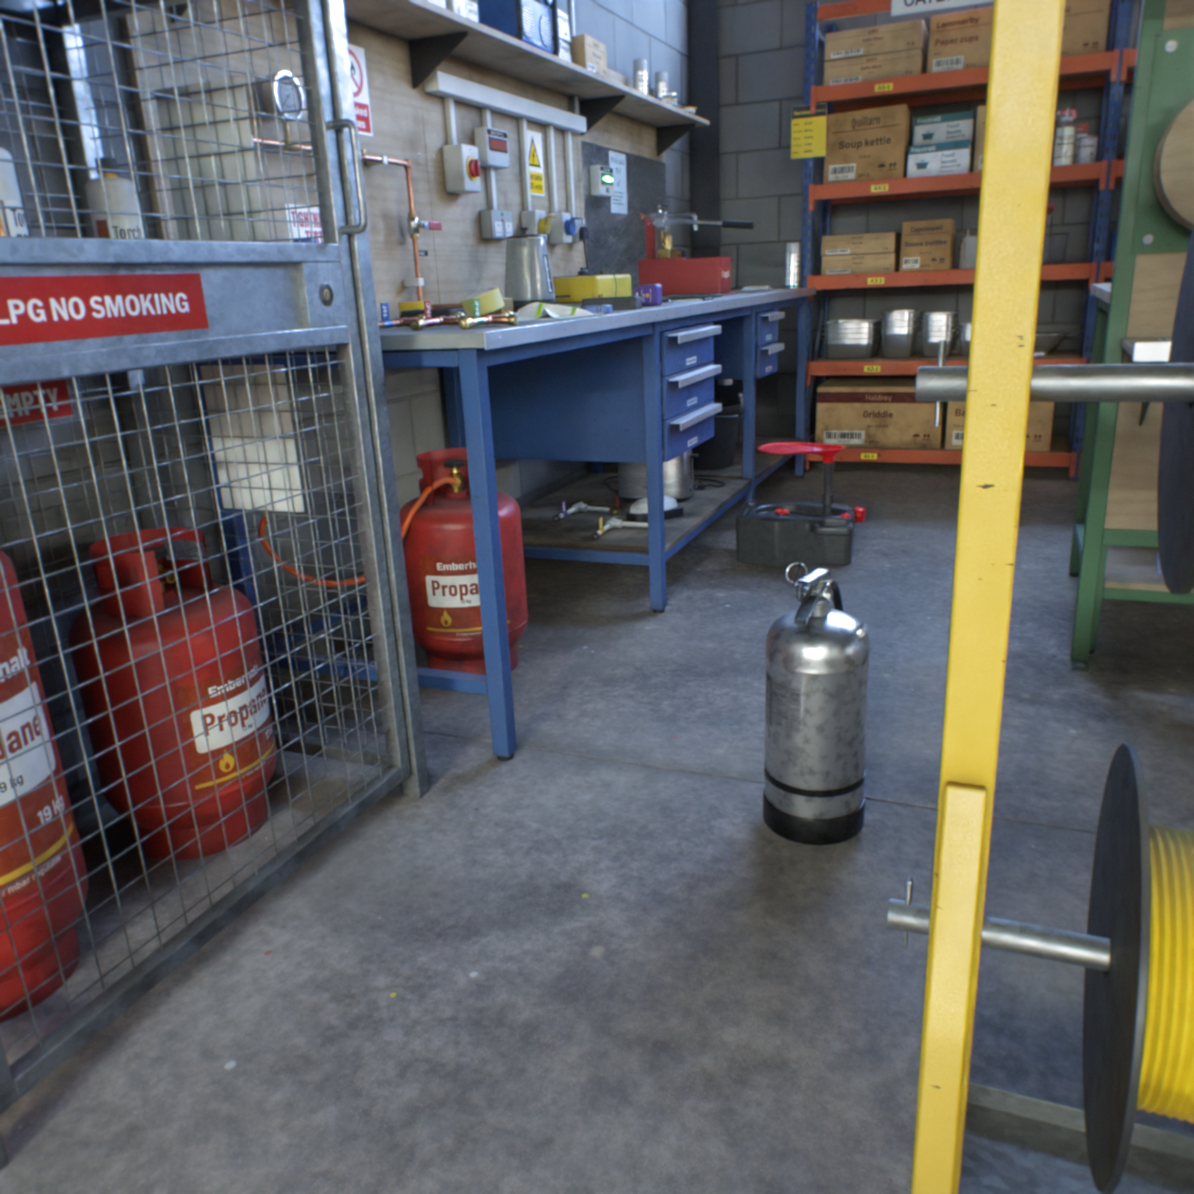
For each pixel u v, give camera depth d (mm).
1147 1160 1071
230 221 1777
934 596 3059
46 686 1889
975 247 4832
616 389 2908
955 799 749
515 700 2447
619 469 3612
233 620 1759
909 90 4301
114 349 1250
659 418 2850
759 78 4974
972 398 675
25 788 1377
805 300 4622
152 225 2032
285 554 2488
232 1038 1377
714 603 3094
